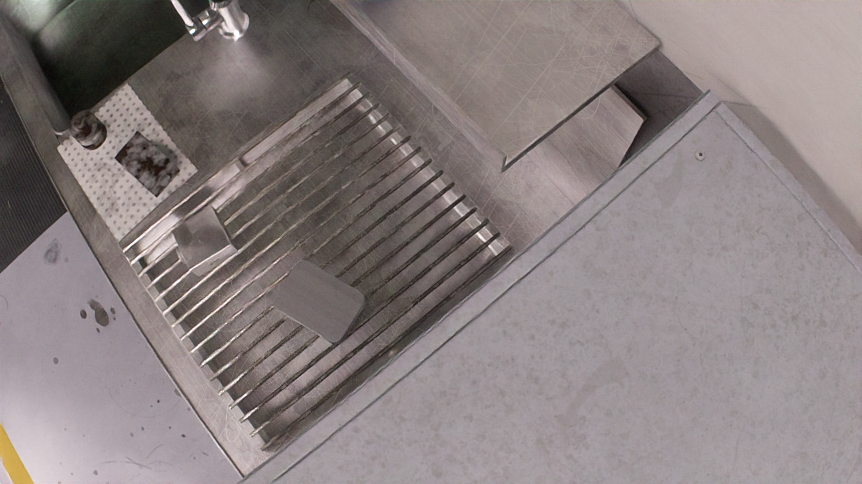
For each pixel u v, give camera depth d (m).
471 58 0.536
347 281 0.906
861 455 0.391
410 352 0.422
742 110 0.519
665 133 0.462
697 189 0.449
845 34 0.369
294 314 0.829
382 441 0.406
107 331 1.806
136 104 0.995
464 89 0.528
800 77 0.434
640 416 0.407
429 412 0.411
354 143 0.918
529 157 0.955
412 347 0.423
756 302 0.425
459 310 0.429
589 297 0.429
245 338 0.886
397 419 0.410
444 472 0.400
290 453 0.404
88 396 1.751
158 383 1.762
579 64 0.533
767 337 0.418
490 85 0.528
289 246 0.921
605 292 0.430
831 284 0.427
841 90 0.405
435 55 0.537
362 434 0.407
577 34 0.542
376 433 0.408
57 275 1.858
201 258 0.835
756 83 0.482
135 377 1.767
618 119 0.681
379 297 0.899
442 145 0.964
